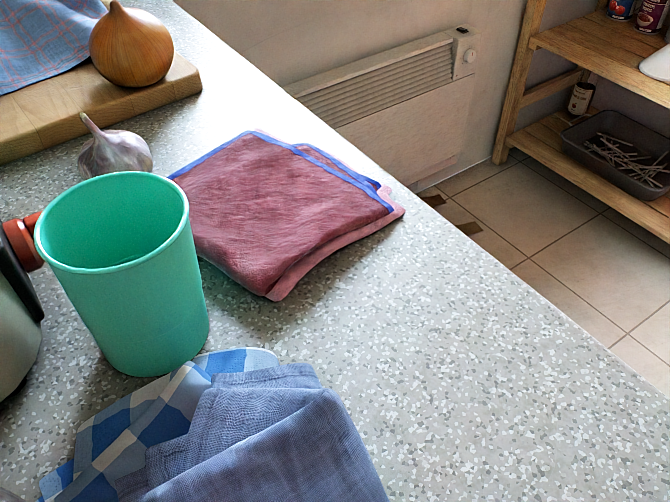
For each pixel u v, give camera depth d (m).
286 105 0.544
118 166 0.427
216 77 0.583
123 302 0.280
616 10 1.680
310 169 0.445
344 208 0.406
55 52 0.551
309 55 1.277
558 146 1.826
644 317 1.492
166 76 0.540
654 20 1.603
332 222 0.392
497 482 0.290
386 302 0.374
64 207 0.302
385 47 1.398
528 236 1.707
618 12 1.680
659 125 1.835
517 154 1.998
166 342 0.316
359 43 1.342
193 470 0.256
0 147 0.468
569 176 1.720
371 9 1.303
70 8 0.621
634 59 1.527
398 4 1.342
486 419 0.315
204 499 0.250
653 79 1.452
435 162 1.662
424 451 0.302
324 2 1.218
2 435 0.309
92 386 0.330
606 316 1.495
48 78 0.539
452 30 1.449
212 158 0.467
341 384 0.331
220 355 0.336
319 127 0.518
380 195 0.437
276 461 0.263
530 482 0.290
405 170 1.599
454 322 0.362
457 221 1.755
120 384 0.331
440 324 0.361
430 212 0.436
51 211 0.293
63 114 0.495
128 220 0.333
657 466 0.296
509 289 0.381
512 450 0.302
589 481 0.291
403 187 0.458
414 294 0.379
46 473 0.294
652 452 0.301
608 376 0.334
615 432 0.309
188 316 0.319
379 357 0.344
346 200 0.415
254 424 0.280
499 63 1.706
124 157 0.430
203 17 1.079
